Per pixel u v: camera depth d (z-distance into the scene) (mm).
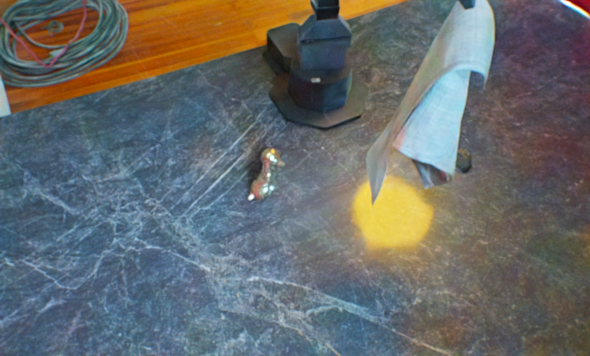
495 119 1047
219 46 2387
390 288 804
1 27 2367
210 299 789
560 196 925
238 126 1028
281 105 1056
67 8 2497
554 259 844
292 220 883
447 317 777
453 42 497
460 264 834
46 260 831
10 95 2146
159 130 1017
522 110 1064
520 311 787
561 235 873
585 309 792
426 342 752
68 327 762
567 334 767
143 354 737
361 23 1256
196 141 1000
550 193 929
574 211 905
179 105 1064
